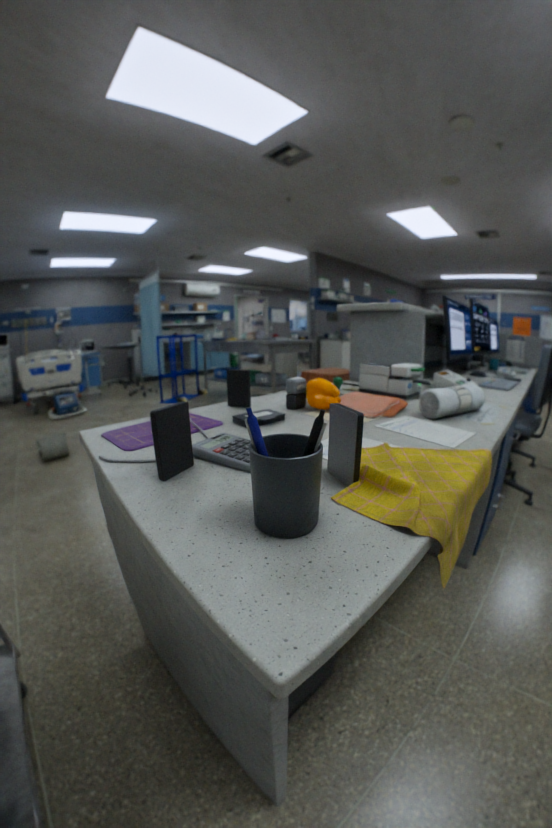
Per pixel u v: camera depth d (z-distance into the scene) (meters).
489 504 1.070
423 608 0.974
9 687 0.459
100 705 0.593
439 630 0.863
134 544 0.506
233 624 0.217
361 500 0.407
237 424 0.773
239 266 6.850
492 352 2.265
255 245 5.147
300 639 0.203
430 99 1.305
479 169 2.014
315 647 0.195
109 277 6.093
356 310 1.339
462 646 0.779
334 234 4.484
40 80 0.938
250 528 0.353
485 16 0.662
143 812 0.354
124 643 0.825
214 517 0.374
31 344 5.235
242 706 0.302
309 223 4.013
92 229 3.443
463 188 2.437
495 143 1.588
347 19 0.819
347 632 0.216
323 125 1.746
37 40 0.708
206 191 2.866
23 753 0.332
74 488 1.876
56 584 1.031
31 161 1.641
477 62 0.924
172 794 0.403
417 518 0.354
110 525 0.725
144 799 0.381
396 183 2.593
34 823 0.229
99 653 0.766
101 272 5.904
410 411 0.882
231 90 1.346
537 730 0.448
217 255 5.728
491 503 1.084
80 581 1.077
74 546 1.295
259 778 0.396
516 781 0.355
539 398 1.328
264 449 0.341
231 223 3.955
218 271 7.266
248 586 0.261
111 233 3.758
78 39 0.774
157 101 1.359
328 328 5.779
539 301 6.135
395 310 1.204
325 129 1.797
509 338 2.704
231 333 8.683
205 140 1.905
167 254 5.322
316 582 0.265
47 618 0.853
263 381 4.214
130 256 5.123
